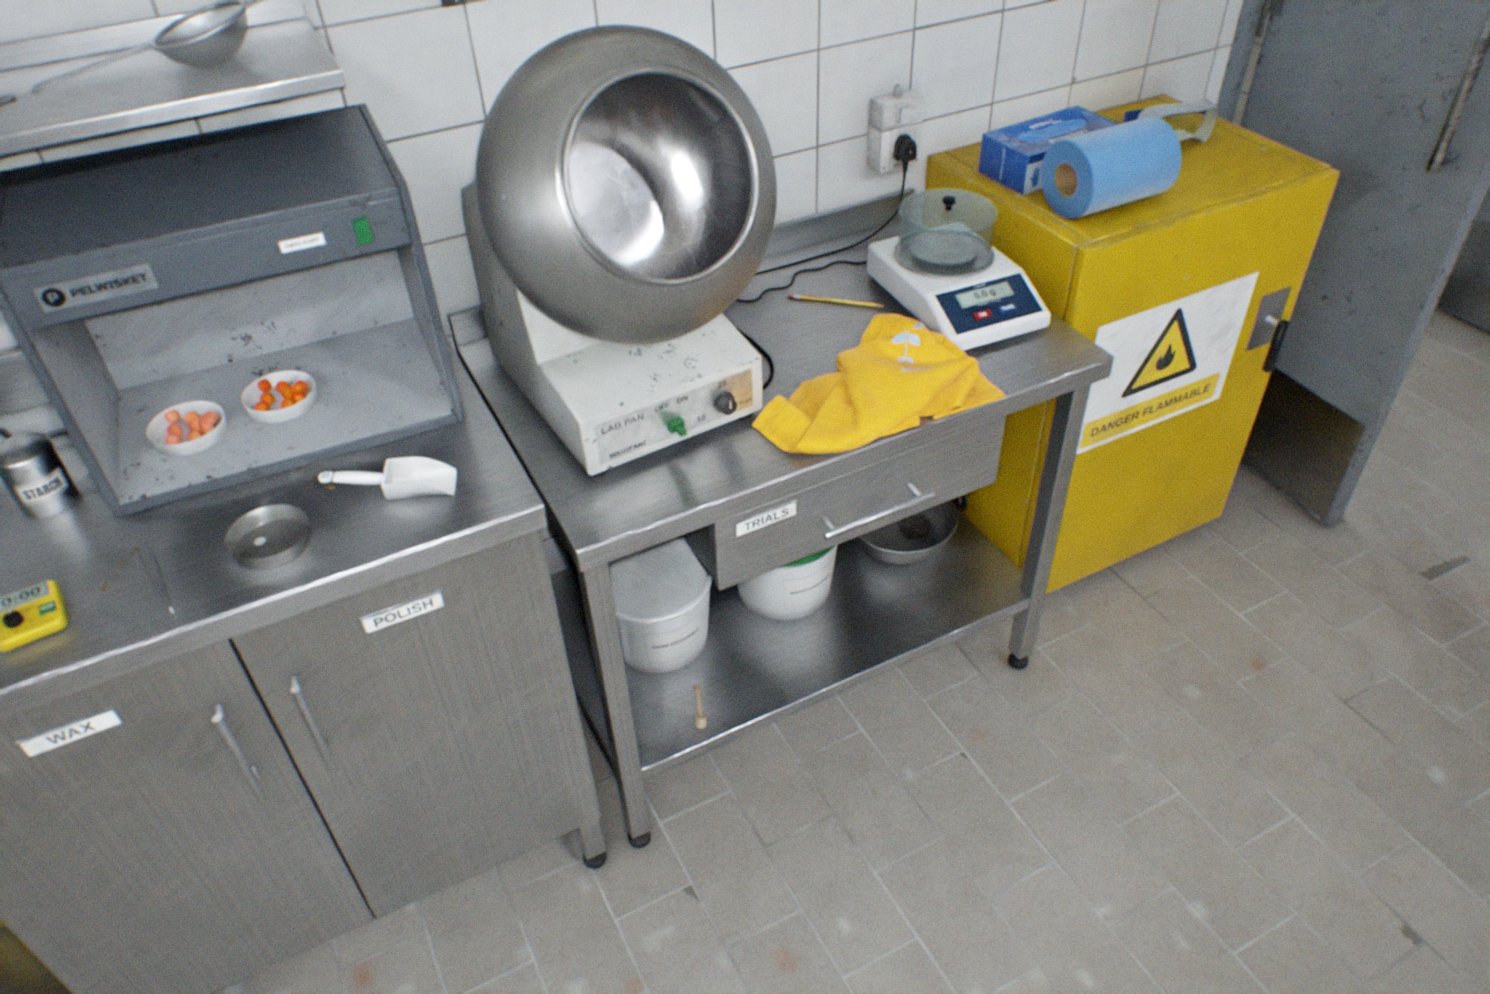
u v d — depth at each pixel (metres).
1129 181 1.834
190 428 1.473
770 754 2.158
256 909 1.584
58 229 1.219
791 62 1.858
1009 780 2.095
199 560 1.322
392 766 1.543
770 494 1.575
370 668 1.416
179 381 1.578
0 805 1.268
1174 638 2.356
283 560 1.306
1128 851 1.973
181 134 1.482
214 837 1.460
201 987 1.627
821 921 1.889
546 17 1.621
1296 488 2.643
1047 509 2.004
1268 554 2.543
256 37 1.402
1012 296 1.819
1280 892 1.903
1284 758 2.113
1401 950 1.816
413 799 1.605
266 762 1.426
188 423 1.484
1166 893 1.909
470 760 1.614
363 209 1.274
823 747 2.169
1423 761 2.098
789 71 1.866
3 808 1.273
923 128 2.072
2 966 1.661
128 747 1.307
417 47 1.561
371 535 1.347
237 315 1.575
